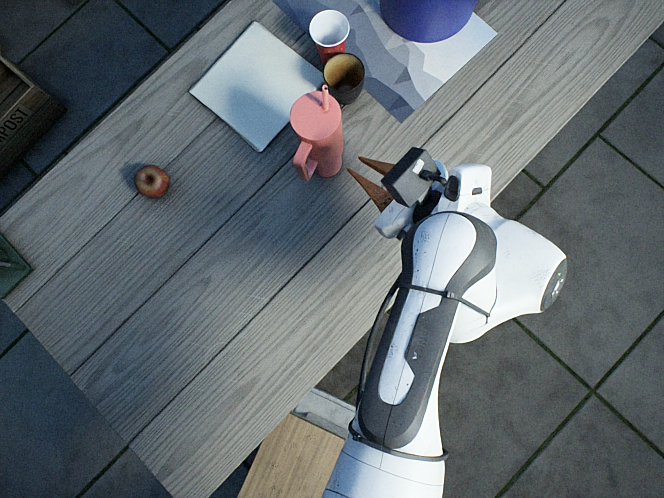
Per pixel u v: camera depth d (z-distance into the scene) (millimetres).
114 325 956
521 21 1010
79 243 988
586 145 1755
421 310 445
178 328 948
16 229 1002
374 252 948
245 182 988
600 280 1669
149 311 957
